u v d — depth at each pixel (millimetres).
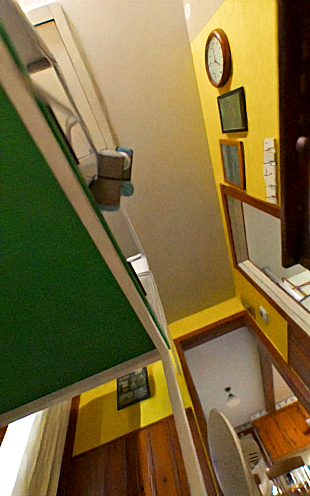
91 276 678
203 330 2456
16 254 592
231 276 2557
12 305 664
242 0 906
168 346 926
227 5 998
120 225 1948
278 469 2385
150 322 783
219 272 2484
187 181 1895
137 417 1938
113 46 1374
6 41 401
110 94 1485
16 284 634
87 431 1970
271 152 1040
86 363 861
